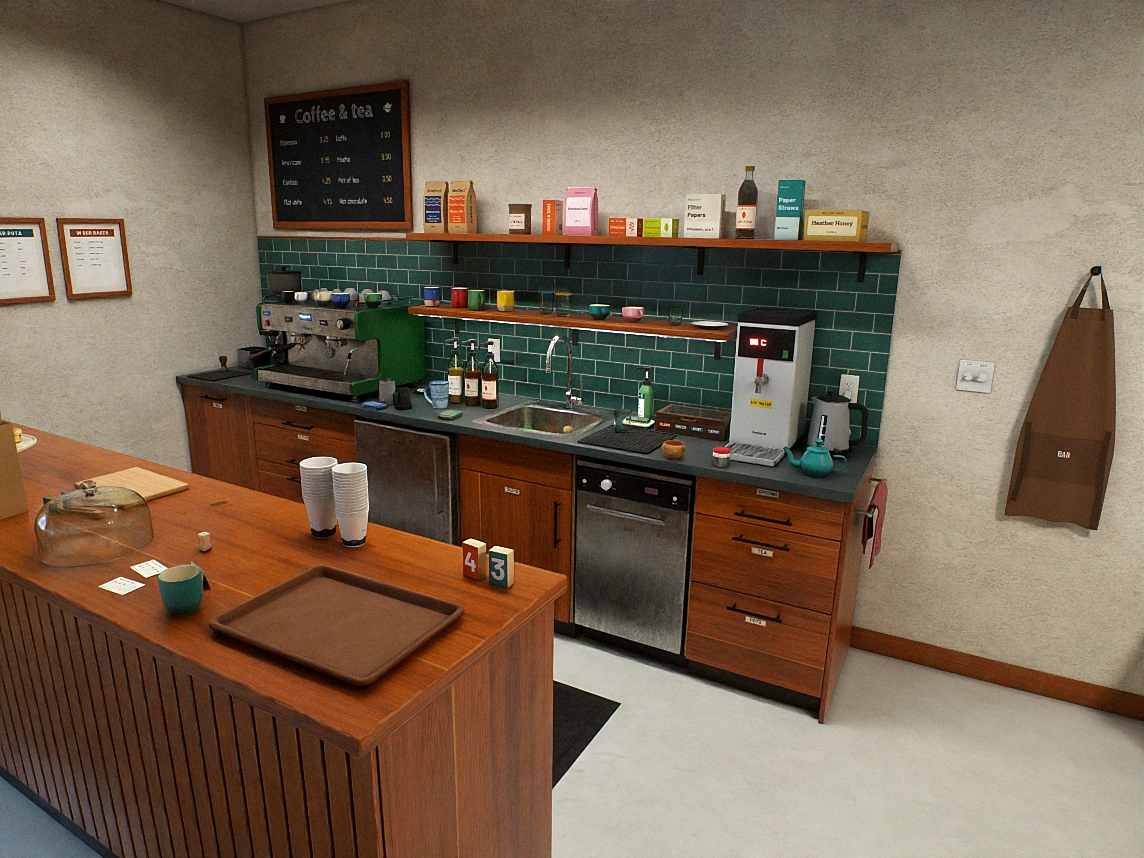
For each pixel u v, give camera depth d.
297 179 4.072
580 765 2.382
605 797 2.244
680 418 2.957
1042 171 2.416
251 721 1.363
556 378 3.528
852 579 2.774
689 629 2.784
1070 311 2.429
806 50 2.691
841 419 2.682
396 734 1.249
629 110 3.073
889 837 2.094
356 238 3.954
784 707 2.693
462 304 3.556
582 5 3.072
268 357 4.292
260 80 4.074
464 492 3.189
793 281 2.890
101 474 2.331
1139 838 2.075
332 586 1.622
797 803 2.226
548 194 3.345
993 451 2.675
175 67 3.762
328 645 1.390
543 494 2.983
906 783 2.310
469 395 3.412
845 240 2.584
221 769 1.464
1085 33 2.275
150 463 2.452
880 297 2.746
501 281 3.562
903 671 2.924
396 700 1.235
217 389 3.846
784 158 2.814
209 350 4.184
